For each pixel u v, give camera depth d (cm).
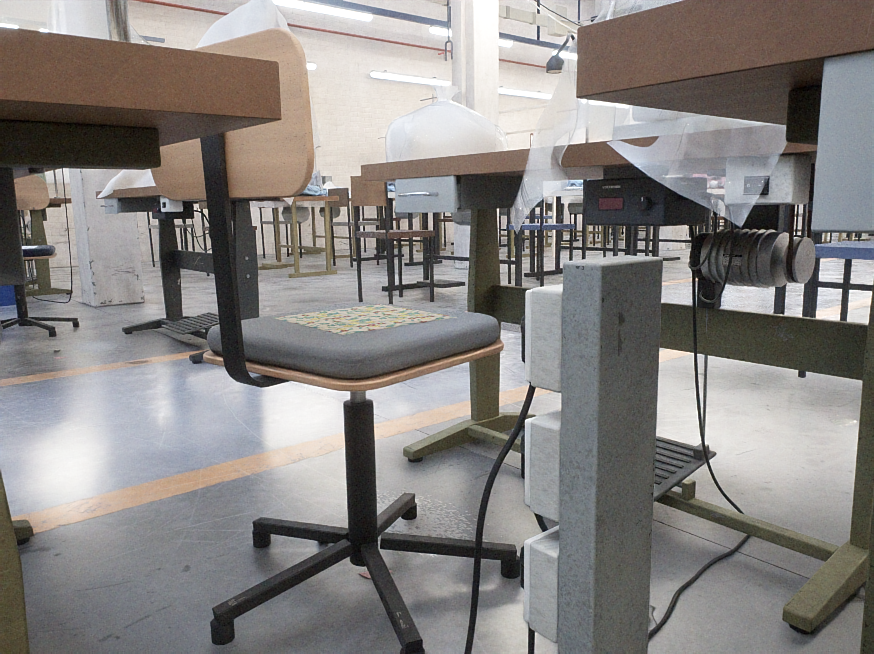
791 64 32.7
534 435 63.0
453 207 149.3
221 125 52.8
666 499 144.3
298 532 130.1
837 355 125.3
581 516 59.9
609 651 62.8
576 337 57.8
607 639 62.4
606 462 58.9
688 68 36.2
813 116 39.0
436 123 166.6
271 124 85.5
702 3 35.2
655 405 62.7
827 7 30.8
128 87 43.2
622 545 62.1
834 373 126.0
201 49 91.9
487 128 169.4
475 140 167.6
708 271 138.3
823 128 31.8
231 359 97.6
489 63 686.8
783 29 32.4
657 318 61.2
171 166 100.1
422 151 165.1
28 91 39.8
